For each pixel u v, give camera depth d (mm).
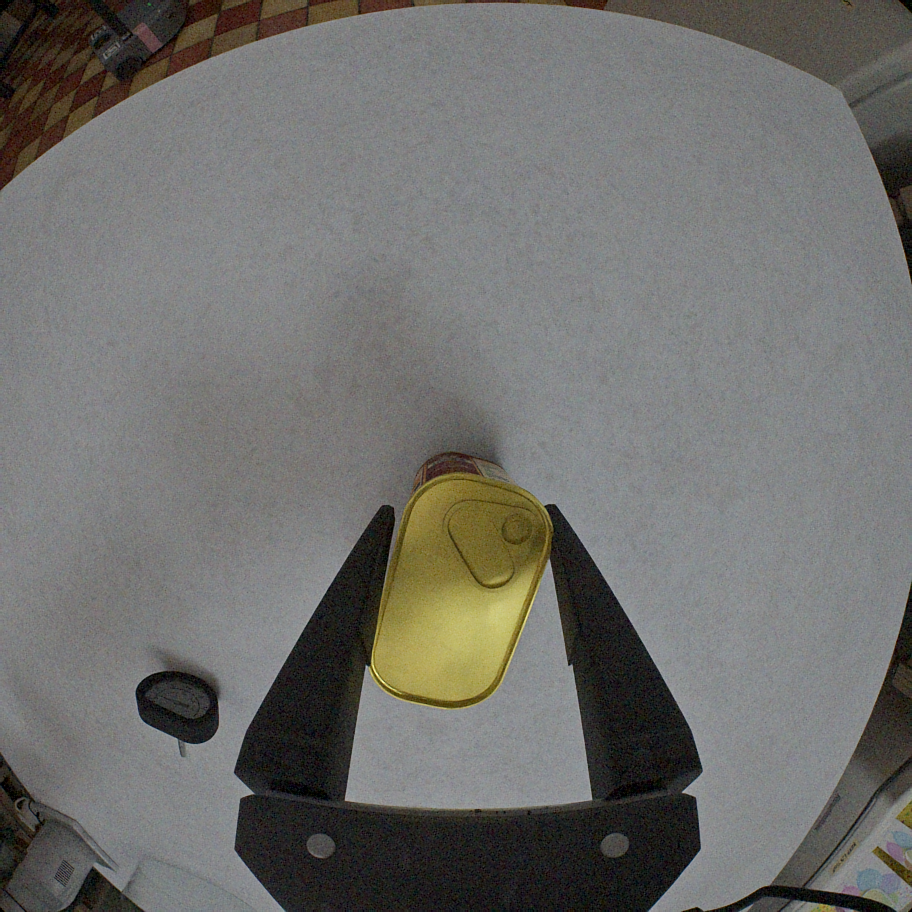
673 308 240
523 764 282
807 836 440
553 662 269
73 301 218
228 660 259
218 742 270
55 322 219
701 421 251
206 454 240
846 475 264
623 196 229
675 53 210
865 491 268
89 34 661
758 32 305
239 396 236
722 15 345
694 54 210
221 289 226
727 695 285
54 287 215
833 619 284
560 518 178
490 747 278
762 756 305
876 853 274
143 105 197
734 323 243
